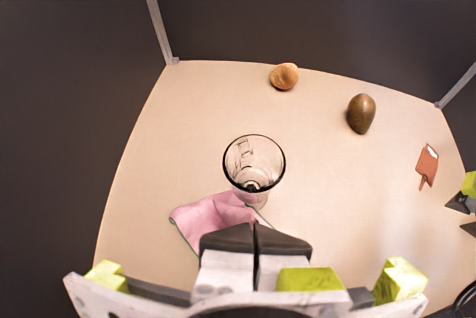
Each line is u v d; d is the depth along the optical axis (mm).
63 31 164
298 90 480
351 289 65
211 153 393
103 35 251
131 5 293
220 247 82
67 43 180
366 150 403
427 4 236
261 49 484
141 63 400
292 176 373
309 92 478
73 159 243
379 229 321
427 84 444
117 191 351
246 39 459
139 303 51
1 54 83
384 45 386
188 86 483
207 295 58
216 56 519
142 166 378
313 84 494
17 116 129
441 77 397
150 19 380
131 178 365
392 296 55
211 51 503
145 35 382
